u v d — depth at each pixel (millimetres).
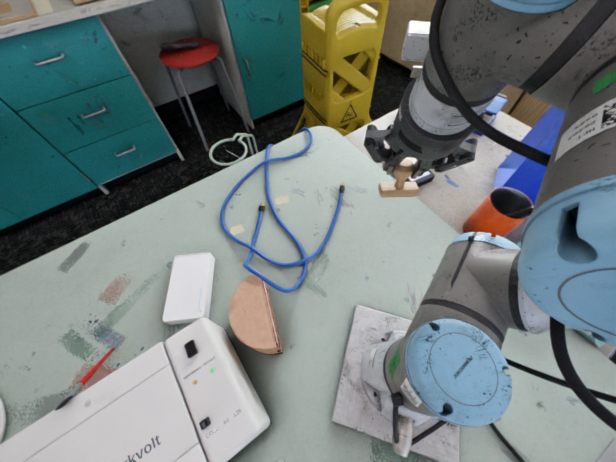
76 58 1046
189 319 453
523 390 407
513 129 751
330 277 509
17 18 891
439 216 602
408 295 488
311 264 525
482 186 645
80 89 1118
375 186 627
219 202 612
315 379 421
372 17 1075
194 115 1481
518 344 441
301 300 488
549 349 436
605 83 108
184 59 1315
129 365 342
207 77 1863
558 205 84
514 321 265
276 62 1540
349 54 1095
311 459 370
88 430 308
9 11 914
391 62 2206
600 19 117
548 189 96
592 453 368
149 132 1401
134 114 1301
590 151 88
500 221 485
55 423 312
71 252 551
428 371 233
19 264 1297
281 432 386
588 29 120
